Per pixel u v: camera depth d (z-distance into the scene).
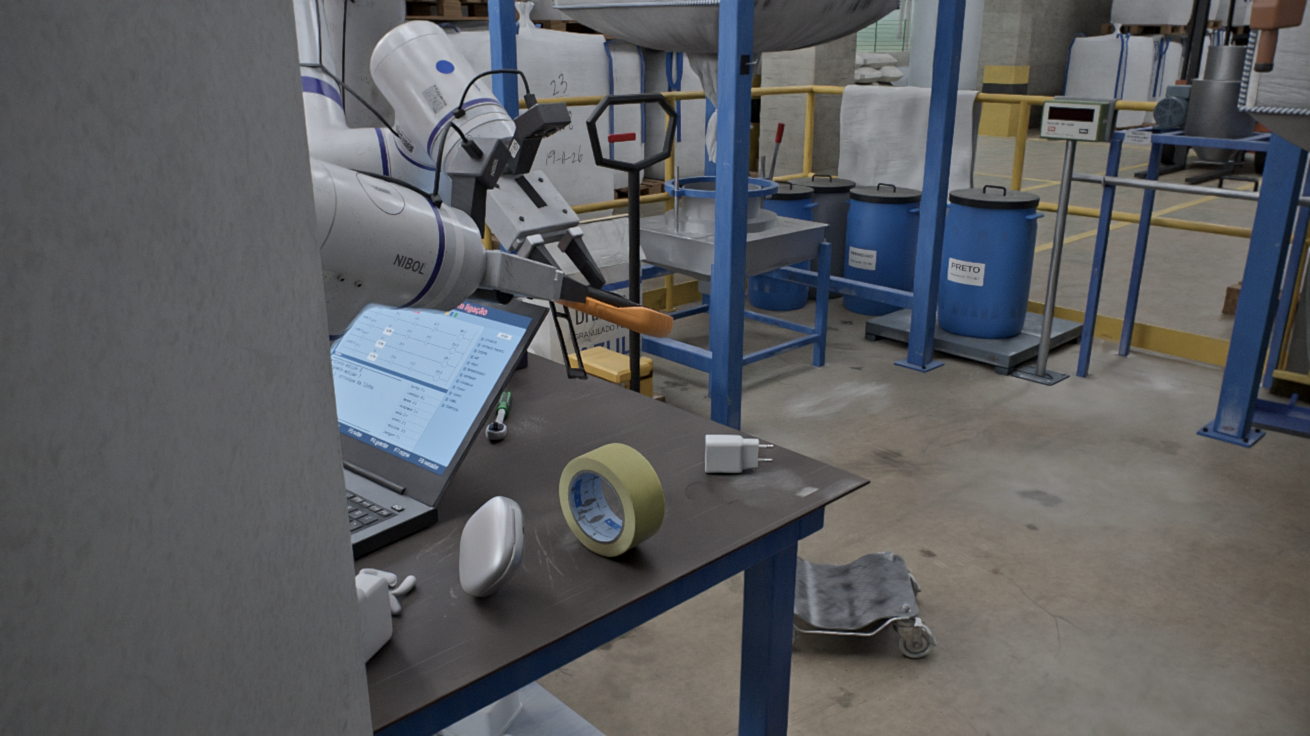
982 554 2.751
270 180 0.486
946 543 2.811
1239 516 2.971
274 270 0.490
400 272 0.753
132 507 0.338
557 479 1.215
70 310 0.300
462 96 1.033
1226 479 3.221
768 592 1.236
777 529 1.099
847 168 5.481
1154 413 3.788
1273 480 3.214
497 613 0.932
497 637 0.895
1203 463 3.343
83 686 0.303
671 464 1.259
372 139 1.144
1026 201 4.216
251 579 0.451
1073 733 2.042
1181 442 3.516
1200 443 3.508
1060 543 2.812
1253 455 3.408
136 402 0.342
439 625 0.913
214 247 0.414
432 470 1.123
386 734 0.812
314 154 1.113
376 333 1.300
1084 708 2.118
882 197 4.890
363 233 0.711
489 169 0.856
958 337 4.433
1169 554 2.752
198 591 0.392
